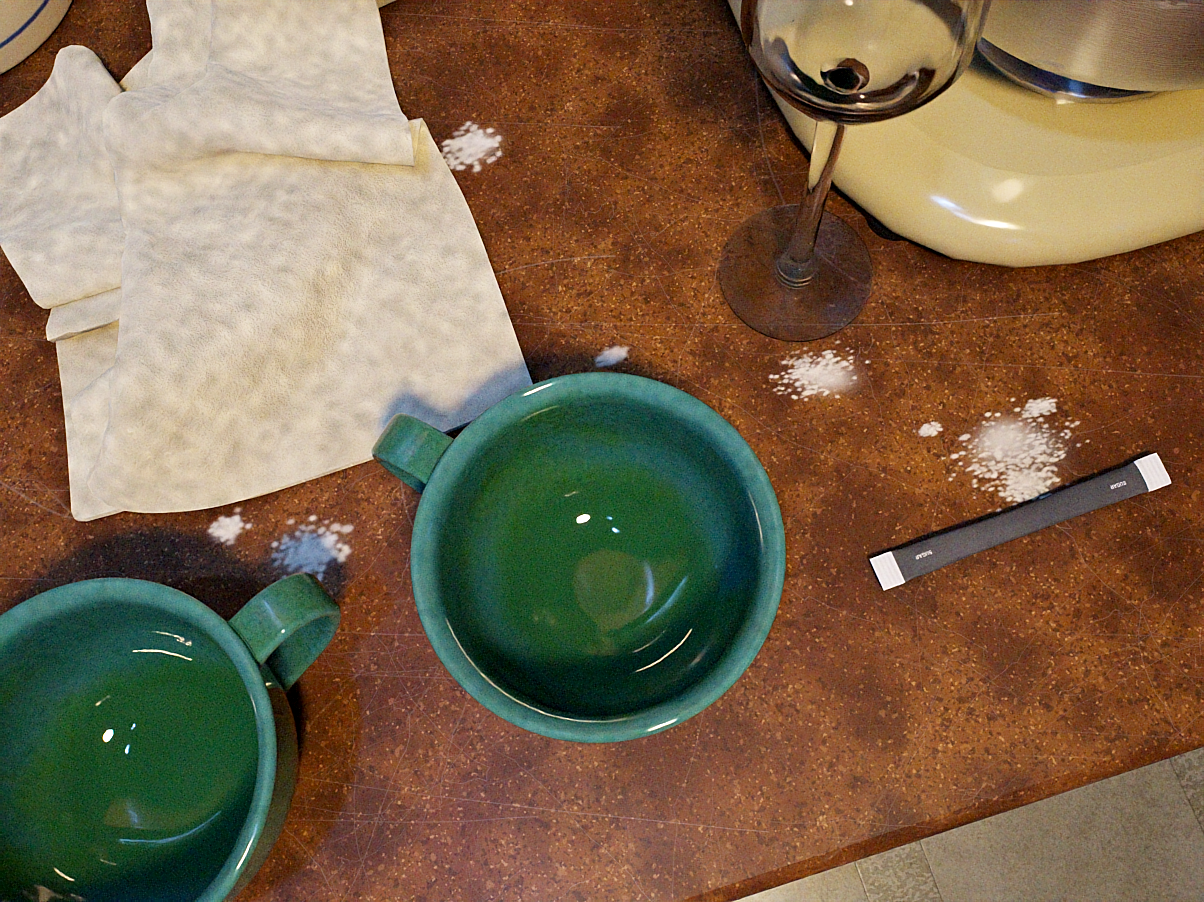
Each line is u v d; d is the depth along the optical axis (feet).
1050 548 1.227
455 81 1.486
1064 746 1.158
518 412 1.091
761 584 1.020
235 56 1.460
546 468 1.210
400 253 1.384
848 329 1.329
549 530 1.234
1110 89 1.262
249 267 1.306
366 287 1.370
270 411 1.315
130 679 1.197
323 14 1.480
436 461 1.077
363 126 1.341
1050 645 1.193
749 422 1.299
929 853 3.875
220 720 1.199
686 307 1.354
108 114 1.324
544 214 1.410
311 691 1.233
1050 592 1.211
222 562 1.289
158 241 1.332
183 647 1.183
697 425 1.076
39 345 1.400
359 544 1.285
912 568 1.210
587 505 1.240
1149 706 1.165
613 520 1.240
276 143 1.320
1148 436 1.260
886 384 1.303
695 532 1.205
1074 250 1.262
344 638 1.250
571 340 1.350
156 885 1.124
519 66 1.487
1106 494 1.218
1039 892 3.810
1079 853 3.841
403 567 1.272
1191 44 0.978
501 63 1.491
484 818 1.176
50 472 1.342
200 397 1.254
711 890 1.137
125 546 1.304
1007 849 3.861
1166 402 1.272
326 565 1.279
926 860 3.868
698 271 1.368
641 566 1.226
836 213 1.381
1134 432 1.263
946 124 1.277
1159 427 1.263
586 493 1.236
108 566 1.298
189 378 1.239
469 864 1.162
